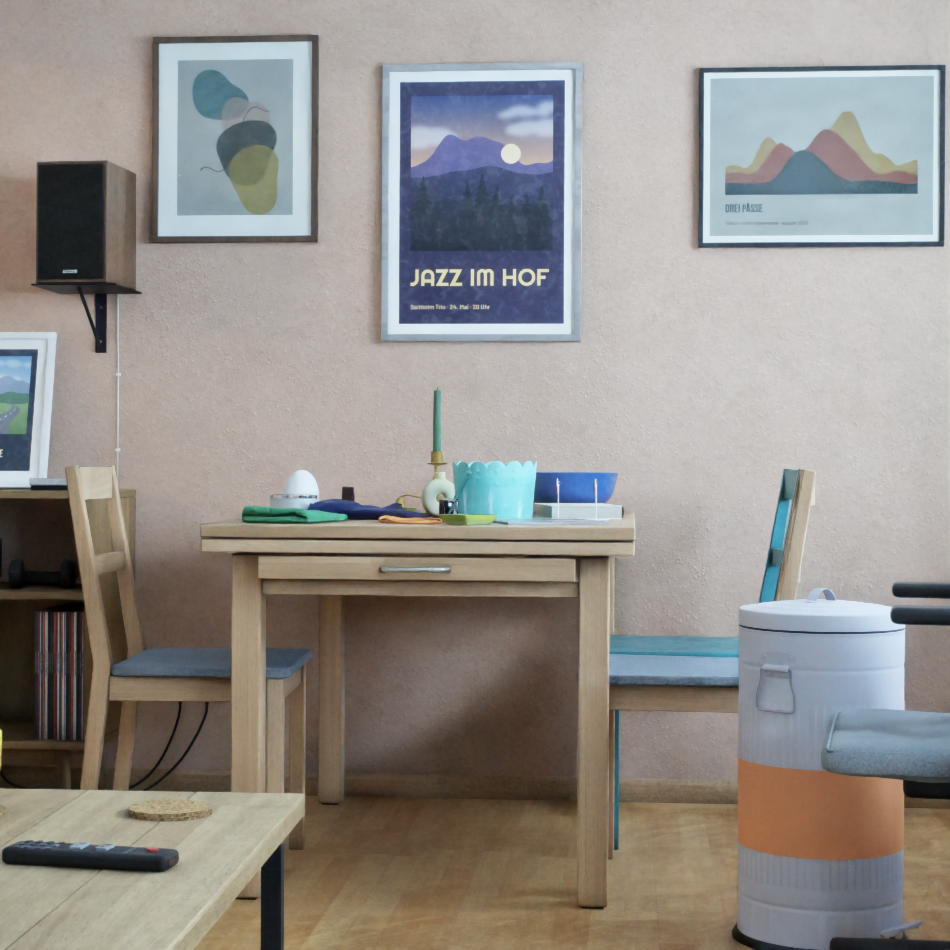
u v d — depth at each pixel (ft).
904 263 15.638
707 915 11.844
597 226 15.860
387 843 14.042
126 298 16.218
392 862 13.373
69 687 15.019
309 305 16.078
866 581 15.675
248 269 16.123
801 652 10.852
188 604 16.180
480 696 15.961
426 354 15.991
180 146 16.130
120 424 16.226
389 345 16.019
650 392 15.826
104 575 15.210
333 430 16.064
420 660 16.005
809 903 10.839
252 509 12.227
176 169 16.135
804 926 10.848
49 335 16.213
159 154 16.148
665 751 15.826
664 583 15.822
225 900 6.000
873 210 15.619
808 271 15.708
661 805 15.669
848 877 10.819
